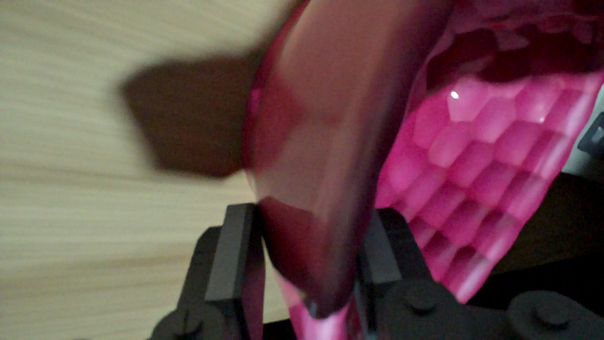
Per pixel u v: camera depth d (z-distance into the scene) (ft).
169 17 0.314
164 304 0.433
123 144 0.333
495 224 0.475
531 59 0.462
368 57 0.233
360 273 0.273
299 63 0.285
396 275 0.252
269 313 0.559
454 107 0.514
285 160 0.295
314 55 0.273
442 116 0.517
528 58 0.463
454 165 0.524
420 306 0.217
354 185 0.243
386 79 0.224
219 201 0.422
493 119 0.502
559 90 0.463
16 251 0.314
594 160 0.925
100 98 0.307
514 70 0.473
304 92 0.277
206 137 0.380
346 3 0.261
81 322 0.377
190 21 0.325
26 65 0.268
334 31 0.262
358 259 0.276
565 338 0.195
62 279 0.348
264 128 0.319
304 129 0.276
